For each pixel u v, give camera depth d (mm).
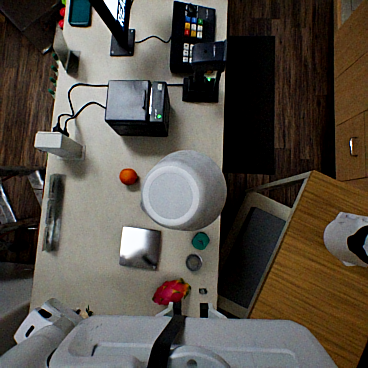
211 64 563
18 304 1005
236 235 1442
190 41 737
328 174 1591
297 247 683
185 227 376
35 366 305
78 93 786
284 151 1630
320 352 134
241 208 1475
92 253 720
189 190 355
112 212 731
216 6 788
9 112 1809
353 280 663
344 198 690
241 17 1769
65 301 709
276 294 672
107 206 734
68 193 748
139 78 777
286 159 1623
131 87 621
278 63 1707
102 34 806
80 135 768
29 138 1773
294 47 1713
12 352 311
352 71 1385
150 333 154
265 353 136
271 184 1060
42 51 1807
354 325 649
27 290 1159
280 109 1666
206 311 206
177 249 704
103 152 756
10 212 1162
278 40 1728
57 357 122
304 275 673
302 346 139
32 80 1828
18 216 1707
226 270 1327
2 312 931
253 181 1621
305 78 1680
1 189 1178
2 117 1808
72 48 807
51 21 1671
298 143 1630
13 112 1807
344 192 692
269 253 1321
